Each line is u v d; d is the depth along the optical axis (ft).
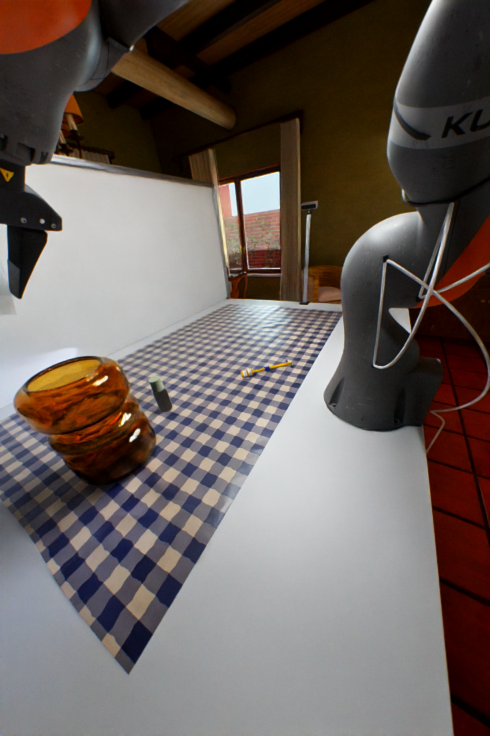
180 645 0.898
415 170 0.862
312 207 3.872
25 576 1.136
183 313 4.688
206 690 0.798
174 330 4.188
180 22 6.734
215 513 1.341
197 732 0.725
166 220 3.837
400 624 0.895
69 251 2.747
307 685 0.789
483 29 0.541
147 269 3.742
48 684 0.832
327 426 1.858
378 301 1.394
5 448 1.940
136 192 3.287
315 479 1.474
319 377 2.472
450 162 0.792
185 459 1.693
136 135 11.098
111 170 2.886
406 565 1.054
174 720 0.748
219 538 1.227
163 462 1.685
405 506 1.279
